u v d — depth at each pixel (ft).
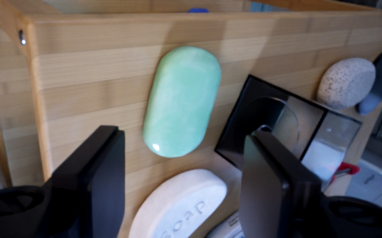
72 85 0.575
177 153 0.738
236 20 0.757
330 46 1.085
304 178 0.203
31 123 1.631
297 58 0.992
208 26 0.711
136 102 0.680
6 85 1.478
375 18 1.201
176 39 0.673
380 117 6.421
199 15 0.696
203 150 0.900
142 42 0.625
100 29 0.561
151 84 0.684
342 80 1.082
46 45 0.517
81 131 0.628
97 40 0.566
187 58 0.647
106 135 0.274
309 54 1.025
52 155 0.612
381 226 0.167
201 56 0.664
